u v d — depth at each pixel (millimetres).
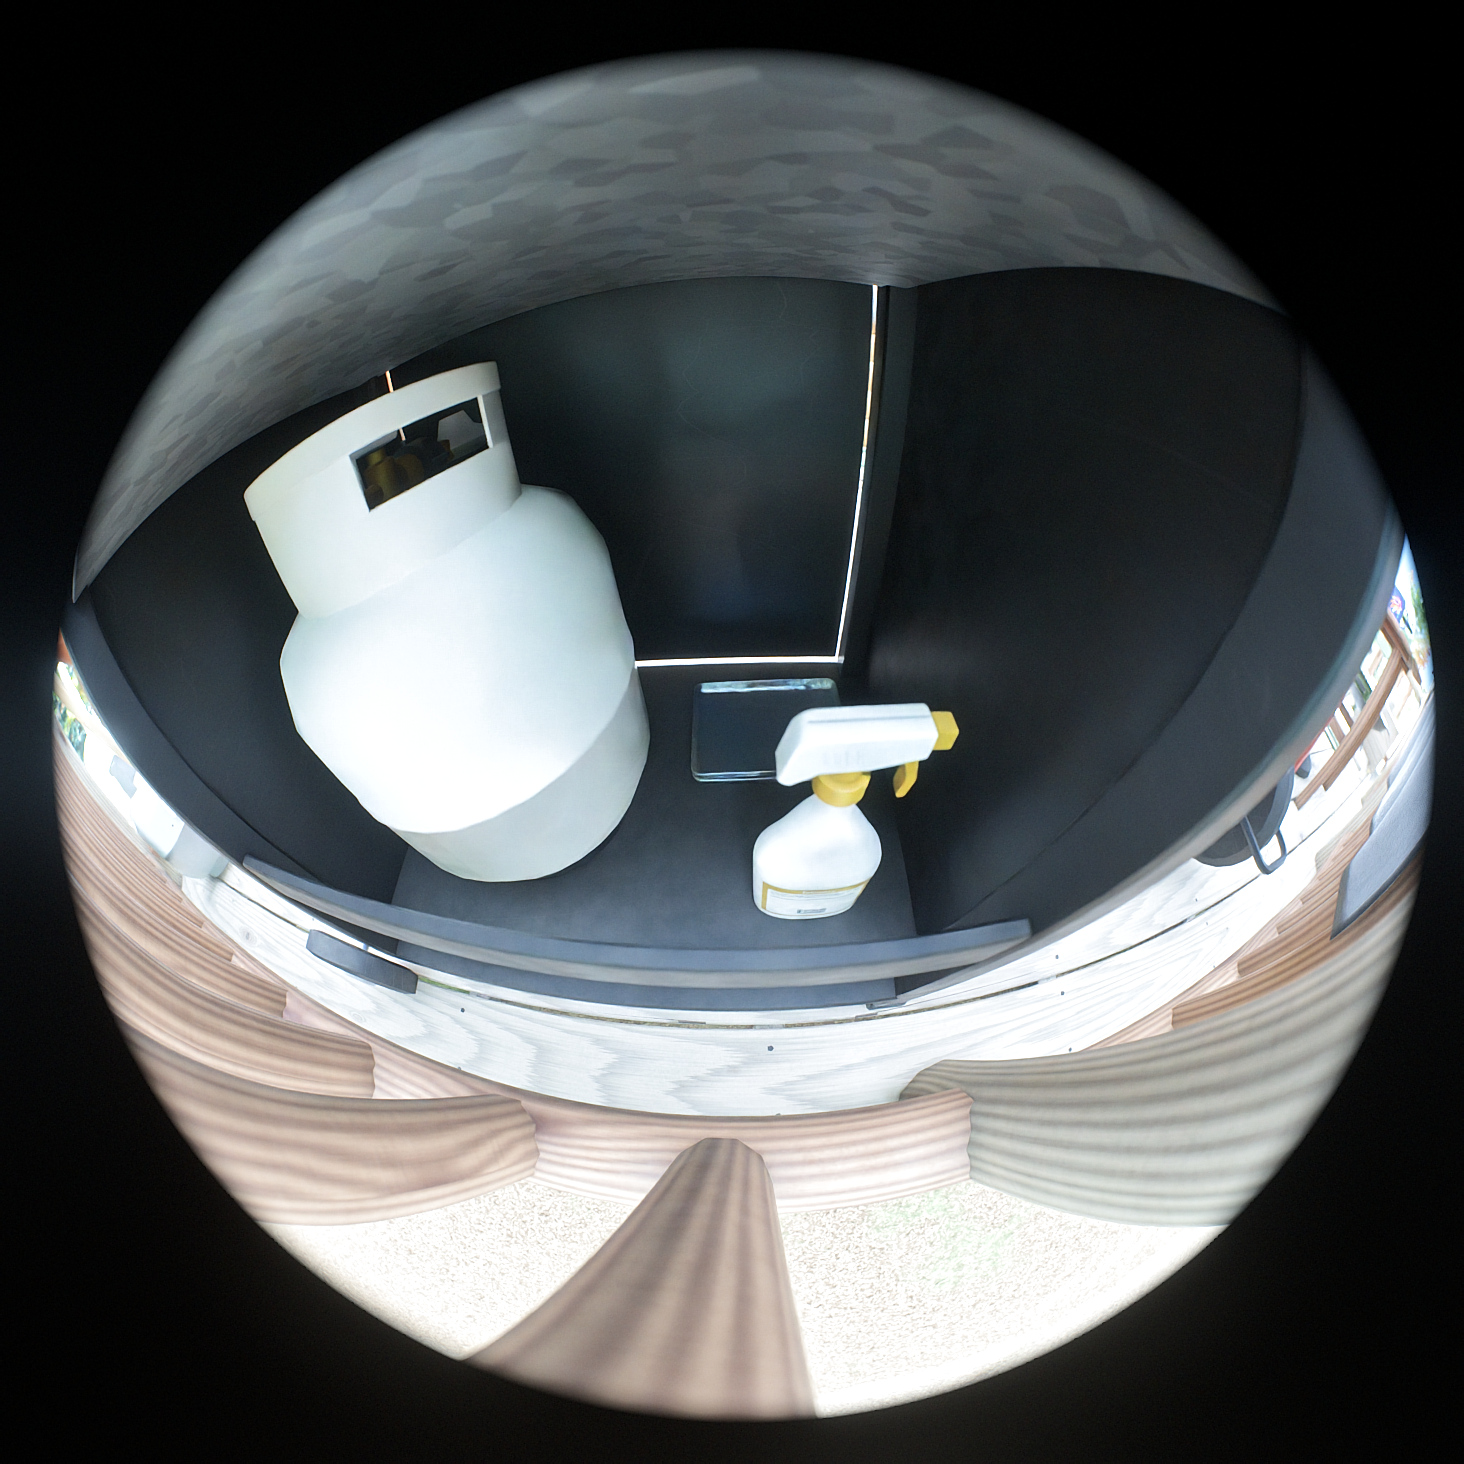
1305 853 393
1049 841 199
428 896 409
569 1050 403
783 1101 370
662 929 403
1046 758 206
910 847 425
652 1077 389
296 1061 126
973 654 290
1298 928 134
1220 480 63
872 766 230
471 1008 422
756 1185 148
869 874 331
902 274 183
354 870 342
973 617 284
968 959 192
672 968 167
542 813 299
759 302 275
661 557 515
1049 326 114
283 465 94
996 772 262
